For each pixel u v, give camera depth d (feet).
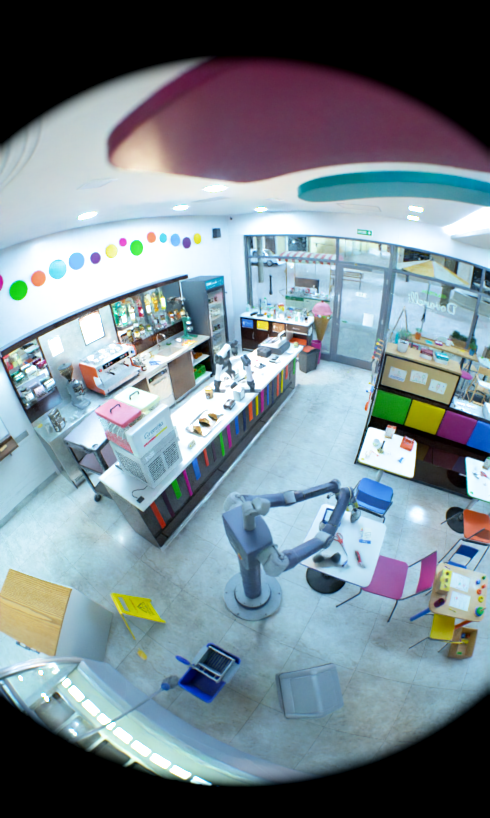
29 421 9.710
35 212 4.016
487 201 1.618
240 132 0.942
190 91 0.482
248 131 0.942
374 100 0.527
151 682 5.046
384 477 10.771
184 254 14.650
